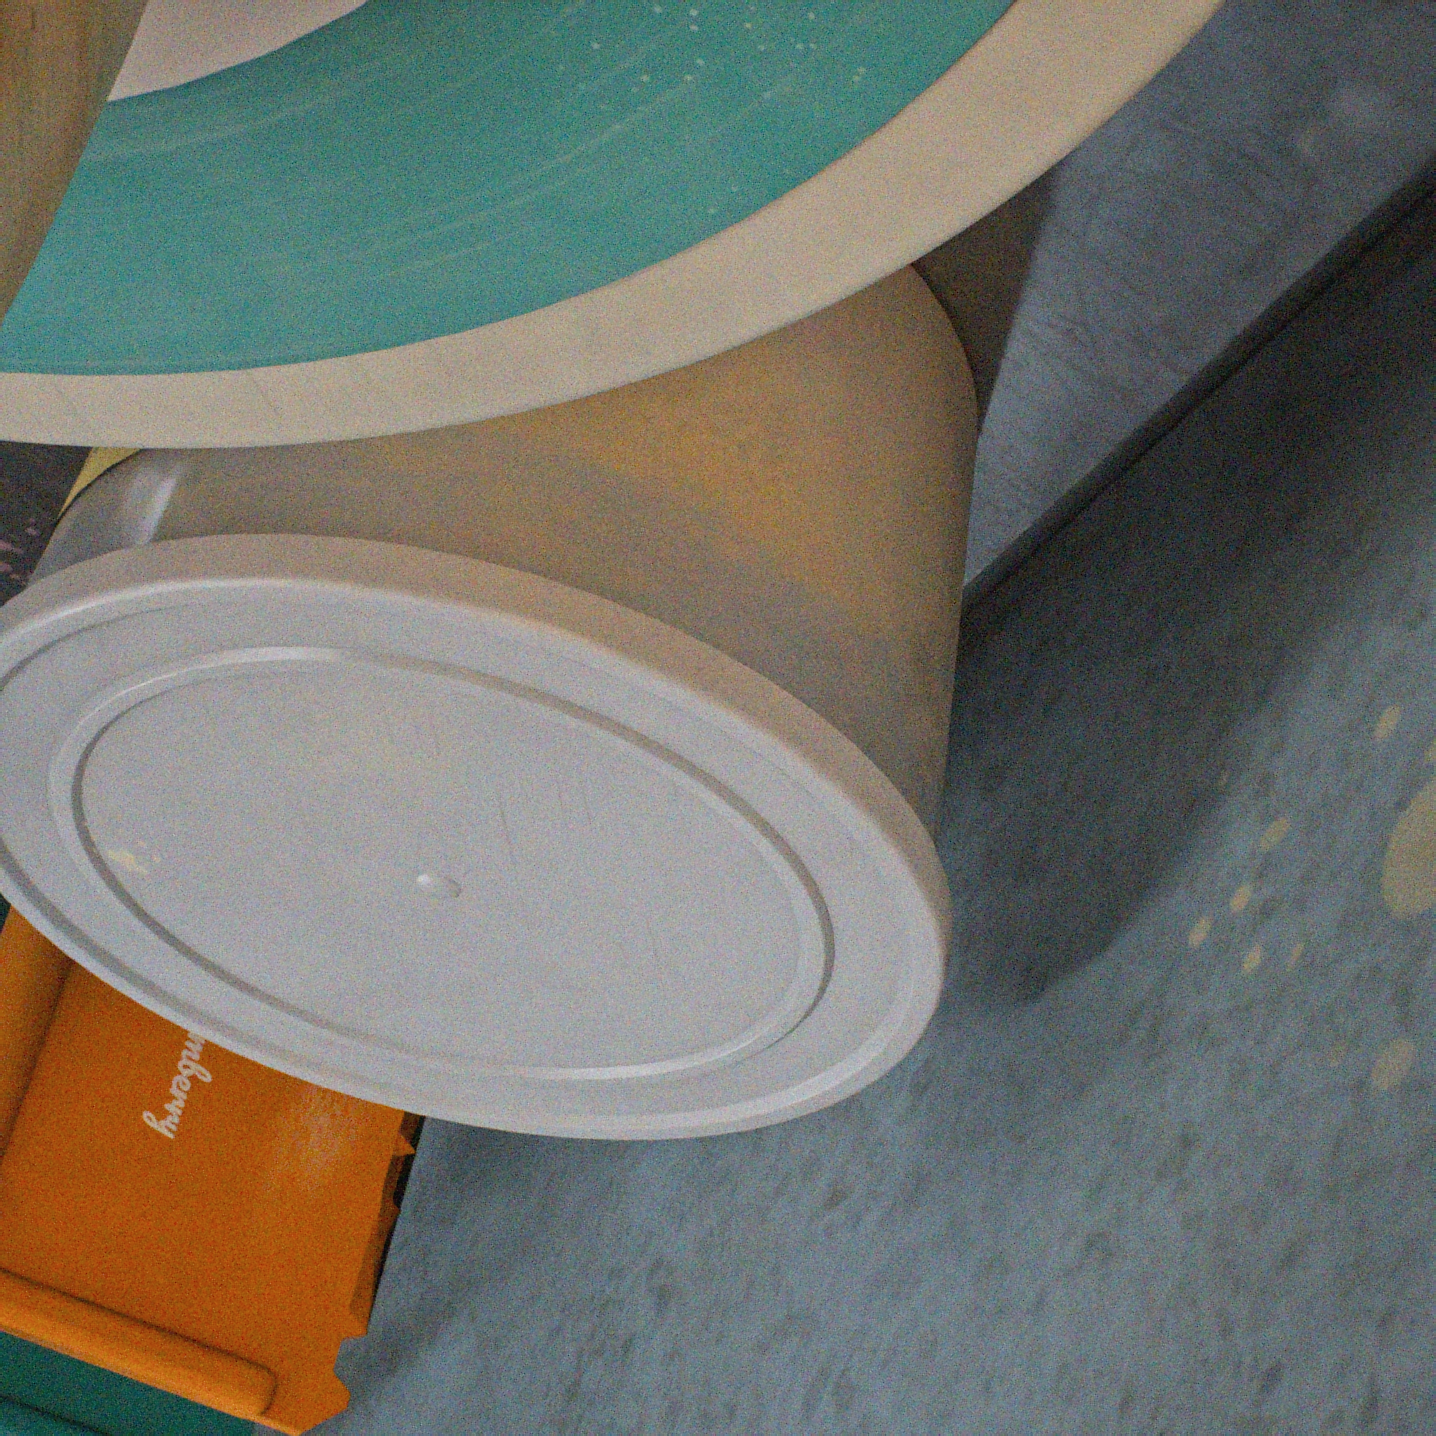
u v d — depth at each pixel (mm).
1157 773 589
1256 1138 501
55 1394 733
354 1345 933
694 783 497
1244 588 587
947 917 523
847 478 523
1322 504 572
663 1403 688
